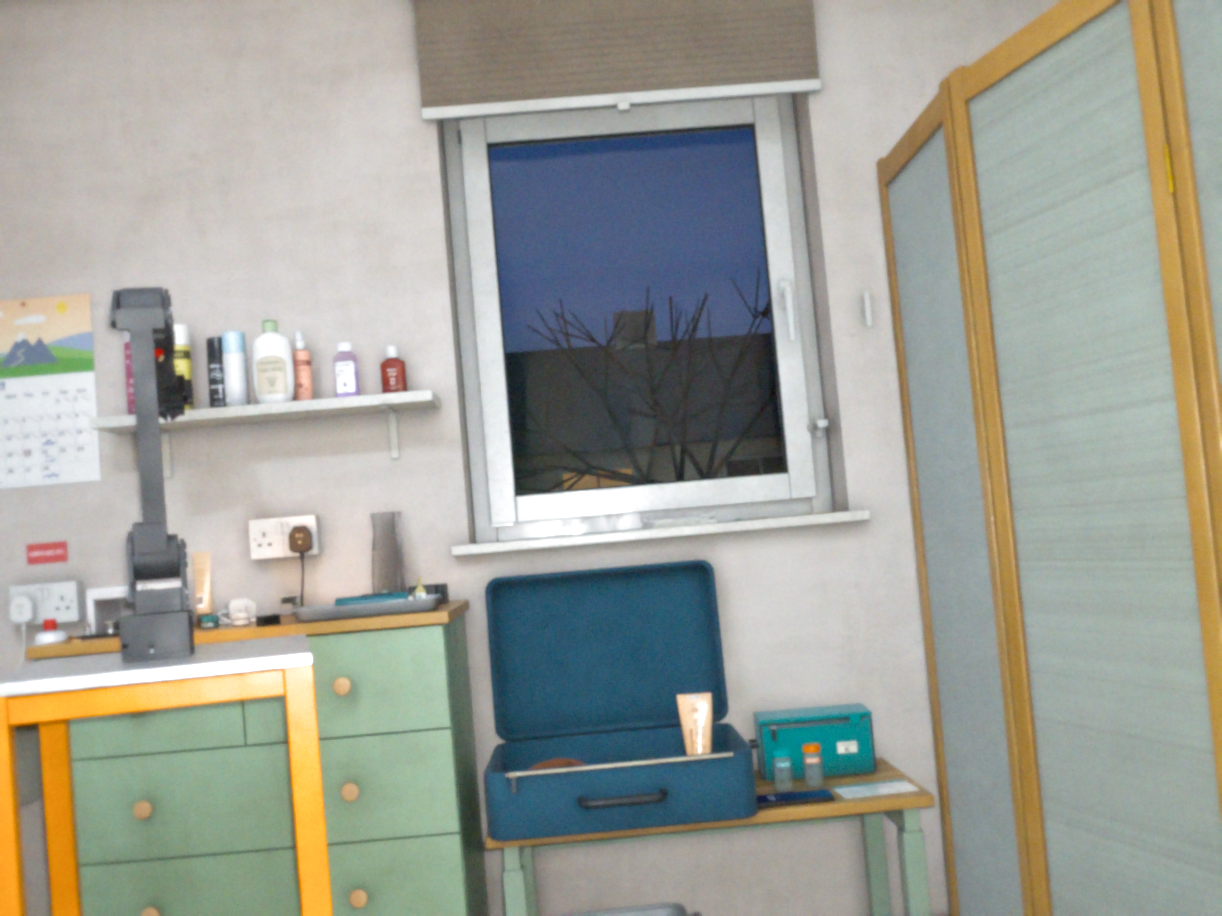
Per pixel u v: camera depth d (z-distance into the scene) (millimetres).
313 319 2705
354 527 2681
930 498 2246
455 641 2431
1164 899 1580
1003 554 1871
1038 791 1829
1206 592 1463
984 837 2089
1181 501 1507
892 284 2344
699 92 2738
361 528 2681
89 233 2703
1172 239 1478
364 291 2712
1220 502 1424
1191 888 1531
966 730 2143
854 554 2707
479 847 2549
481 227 2871
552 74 2737
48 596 2619
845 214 2752
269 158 2724
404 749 2224
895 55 2777
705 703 2510
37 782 2345
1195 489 1470
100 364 2687
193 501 2675
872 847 2610
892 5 2784
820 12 2779
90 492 2670
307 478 2684
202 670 1612
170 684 1602
